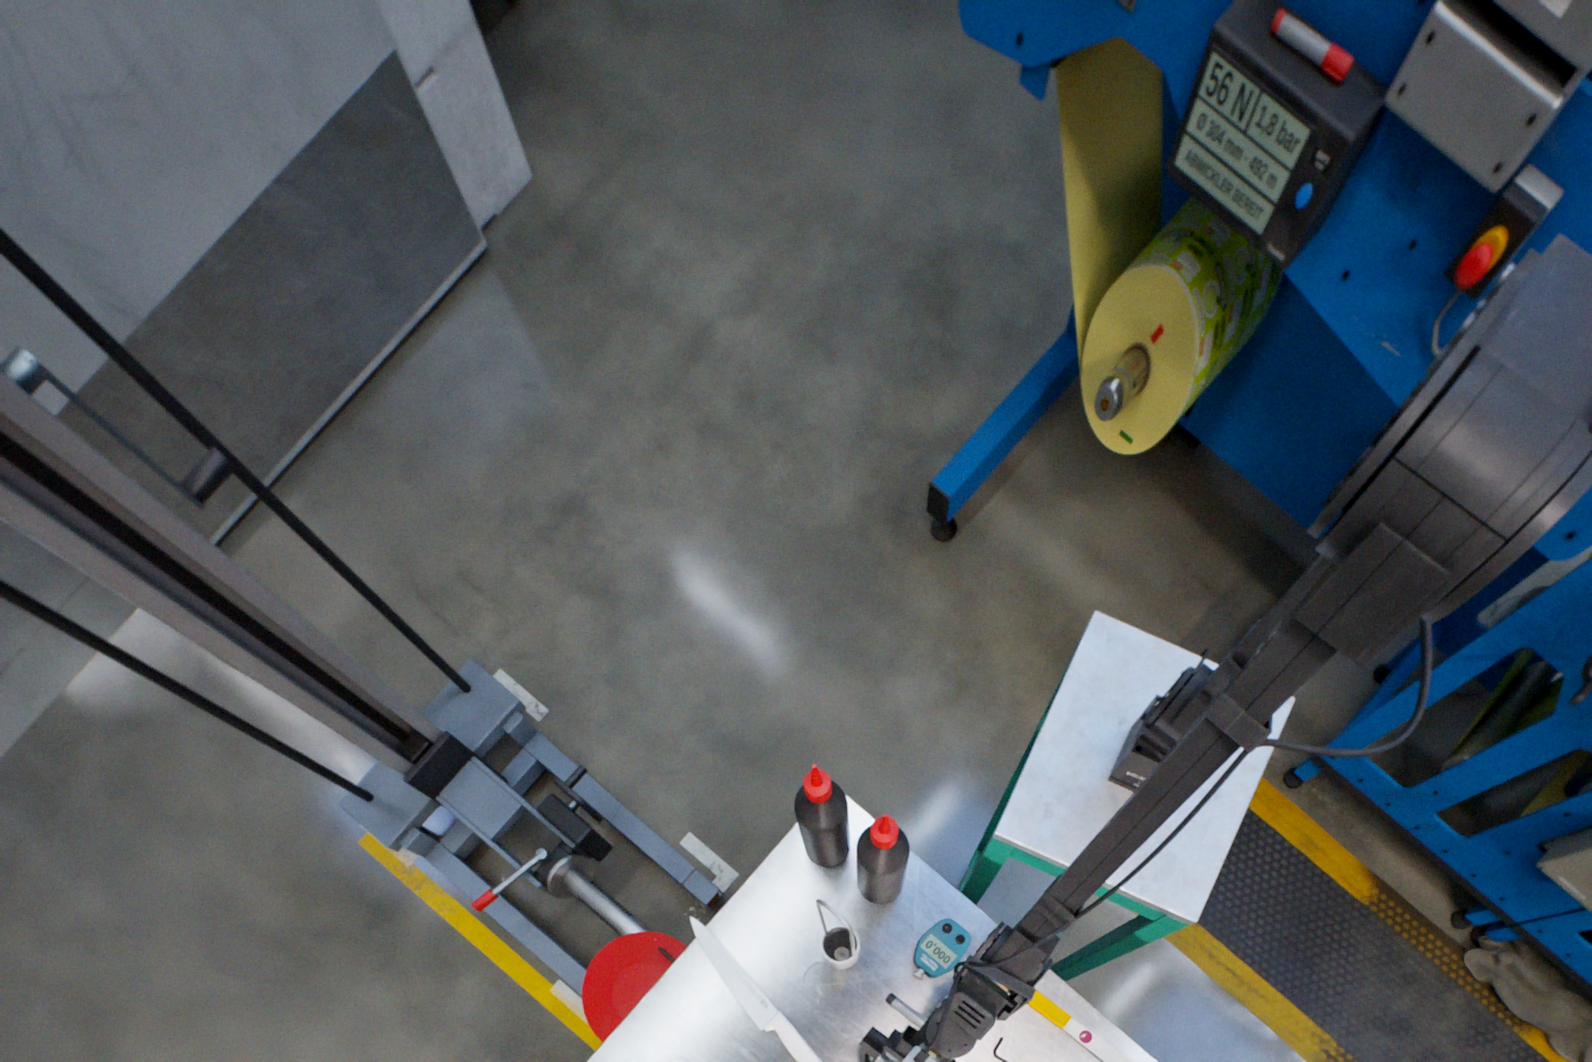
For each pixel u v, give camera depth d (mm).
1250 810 1694
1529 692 1397
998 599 1714
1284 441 1456
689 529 1720
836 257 1739
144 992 1688
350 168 1455
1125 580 1715
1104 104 1080
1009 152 1747
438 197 1594
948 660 1710
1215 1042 1682
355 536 1720
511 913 1597
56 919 1693
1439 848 1533
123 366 840
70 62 1132
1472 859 1496
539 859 1423
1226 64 785
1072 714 751
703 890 1603
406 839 1536
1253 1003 1680
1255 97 790
